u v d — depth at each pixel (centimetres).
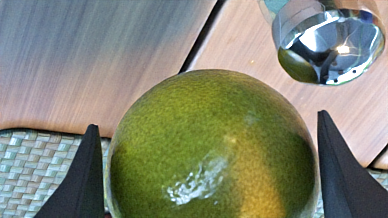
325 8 24.0
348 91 40.8
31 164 41.3
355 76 25.1
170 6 34.3
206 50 36.8
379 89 41.1
